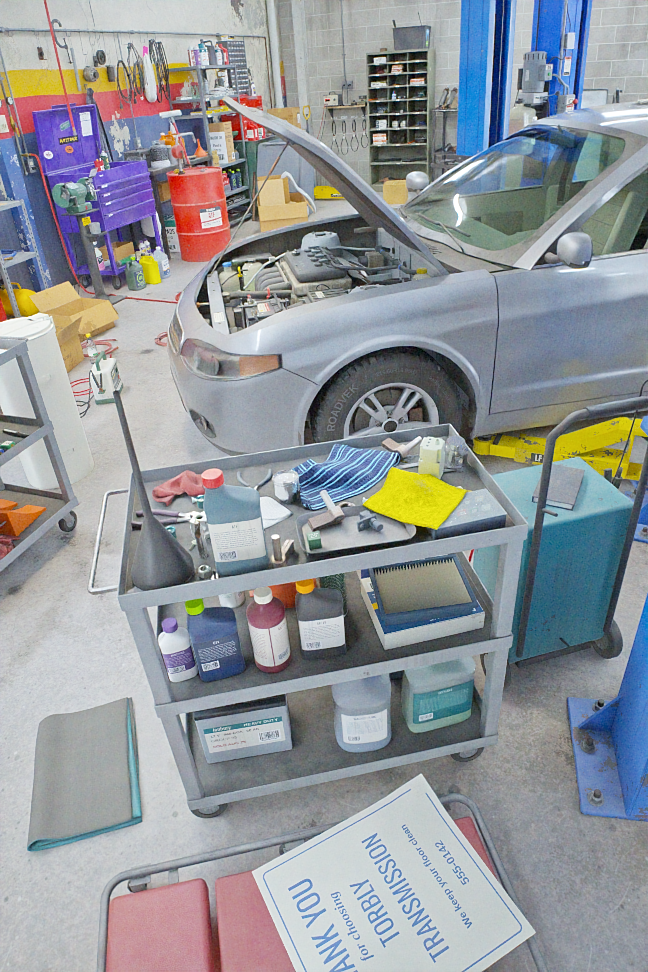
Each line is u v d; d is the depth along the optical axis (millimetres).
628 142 2690
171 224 7227
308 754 1705
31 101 5617
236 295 3474
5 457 2394
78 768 1844
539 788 1720
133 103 6873
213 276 3626
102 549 2742
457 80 9234
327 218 3833
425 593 1555
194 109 7930
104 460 3390
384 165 10217
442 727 1748
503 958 1388
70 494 2762
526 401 2845
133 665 2184
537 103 4966
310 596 1402
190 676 1467
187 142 7903
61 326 4937
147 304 5721
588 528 1732
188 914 1391
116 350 4781
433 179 9368
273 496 1505
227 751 1679
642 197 3491
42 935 1481
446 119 9564
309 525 1362
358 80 9686
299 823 1684
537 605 1844
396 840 1526
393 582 1609
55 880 1590
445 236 2916
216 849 1638
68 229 5987
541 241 2605
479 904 1392
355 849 1514
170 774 1828
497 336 2629
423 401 2832
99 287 5760
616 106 3181
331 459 1596
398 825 1557
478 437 3091
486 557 1958
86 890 1566
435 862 1477
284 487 1441
